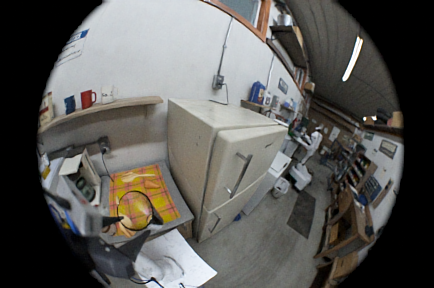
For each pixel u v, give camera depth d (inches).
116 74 13.10
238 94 42.37
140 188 21.44
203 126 11.94
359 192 26.96
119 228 10.21
